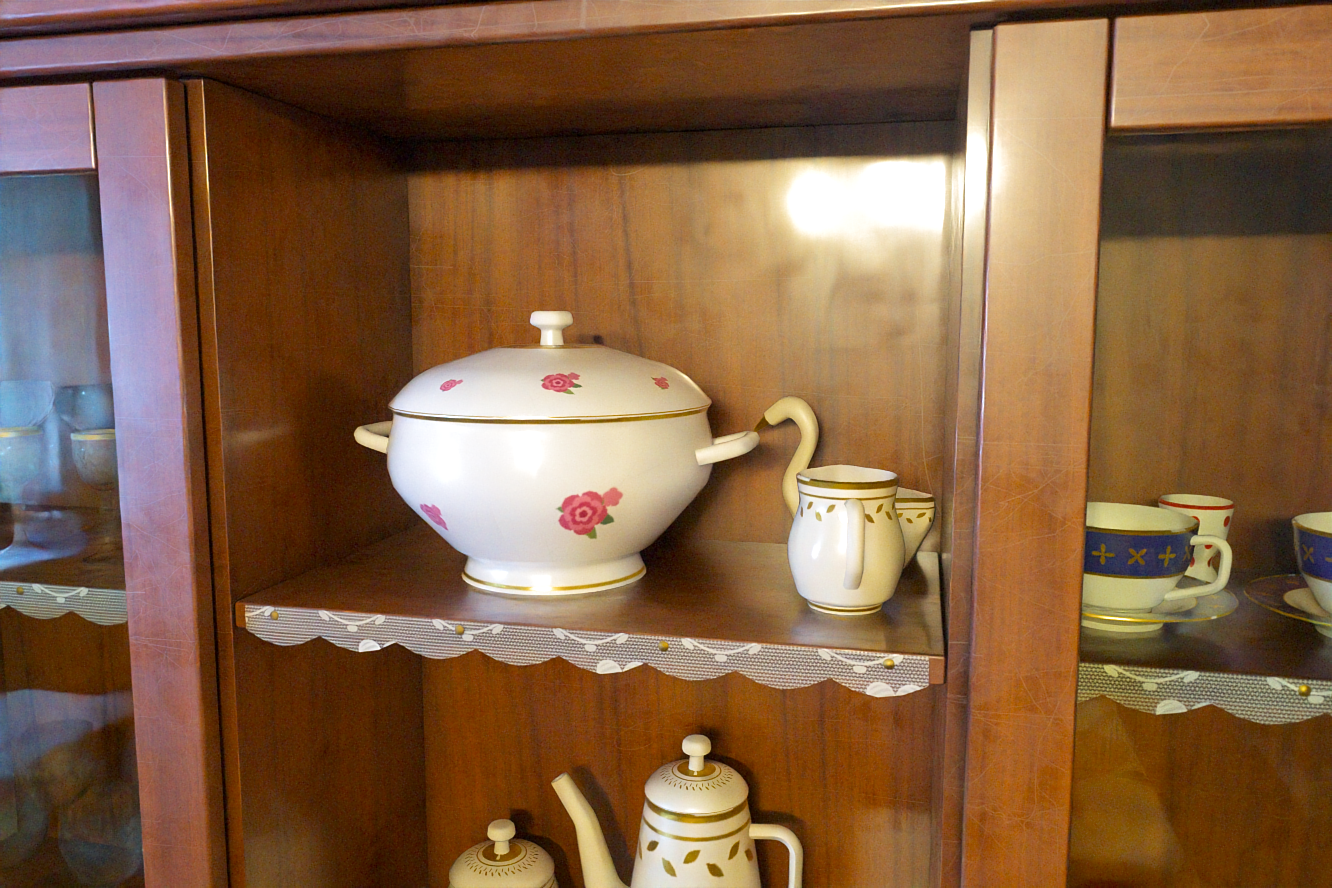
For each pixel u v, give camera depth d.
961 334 0.548
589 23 0.546
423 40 0.570
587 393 0.648
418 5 0.572
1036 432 0.525
